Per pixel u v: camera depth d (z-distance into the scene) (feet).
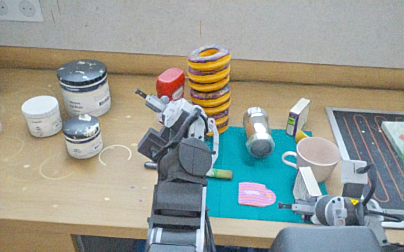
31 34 3.937
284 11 3.627
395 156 3.082
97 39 3.924
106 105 3.455
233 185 2.788
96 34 3.891
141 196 2.676
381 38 3.727
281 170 2.934
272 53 3.896
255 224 2.510
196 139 1.979
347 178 1.898
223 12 3.670
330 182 2.849
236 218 2.543
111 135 3.218
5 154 2.983
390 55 3.828
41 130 3.119
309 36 3.761
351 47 3.803
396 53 3.811
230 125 3.388
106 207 2.585
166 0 3.634
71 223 2.472
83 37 3.920
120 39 3.908
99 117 3.422
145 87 3.865
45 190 2.692
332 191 2.774
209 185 2.781
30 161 2.928
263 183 2.815
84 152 2.930
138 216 2.532
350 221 1.789
